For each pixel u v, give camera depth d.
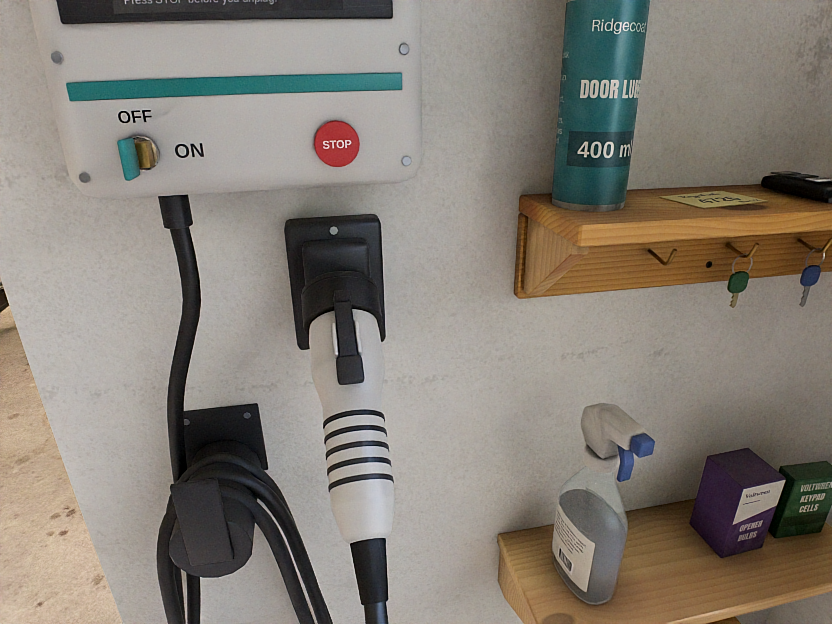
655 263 0.587
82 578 1.403
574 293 0.583
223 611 0.689
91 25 0.341
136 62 0.355
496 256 0.565
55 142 0.445
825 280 0.665
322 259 0.474
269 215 0.504
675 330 0.648
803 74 0.550
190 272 0.454
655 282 0.597
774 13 0.518
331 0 0.359
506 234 0.557
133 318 0.517
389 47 0.381
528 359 0.623
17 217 0.462
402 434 0.631
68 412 0.542
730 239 0.594
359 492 0.368
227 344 0.546
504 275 0.575
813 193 0.494
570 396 0.657
